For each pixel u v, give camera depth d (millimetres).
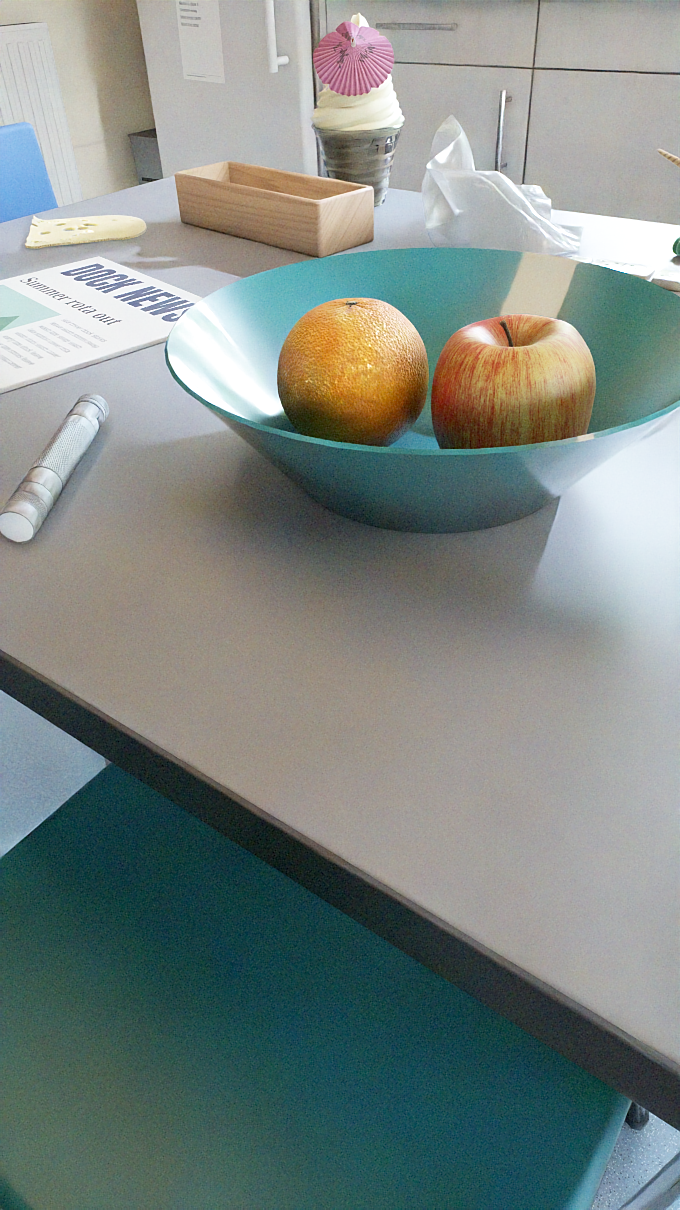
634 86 1663
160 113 2340
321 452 309
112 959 519
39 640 329
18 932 536
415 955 246
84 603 347
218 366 411
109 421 482
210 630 331
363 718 291
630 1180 805
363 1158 430
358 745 281
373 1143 435
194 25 2129
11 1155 436
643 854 244
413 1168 425
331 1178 423
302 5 1952
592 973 217
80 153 2525
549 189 1864
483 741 280
